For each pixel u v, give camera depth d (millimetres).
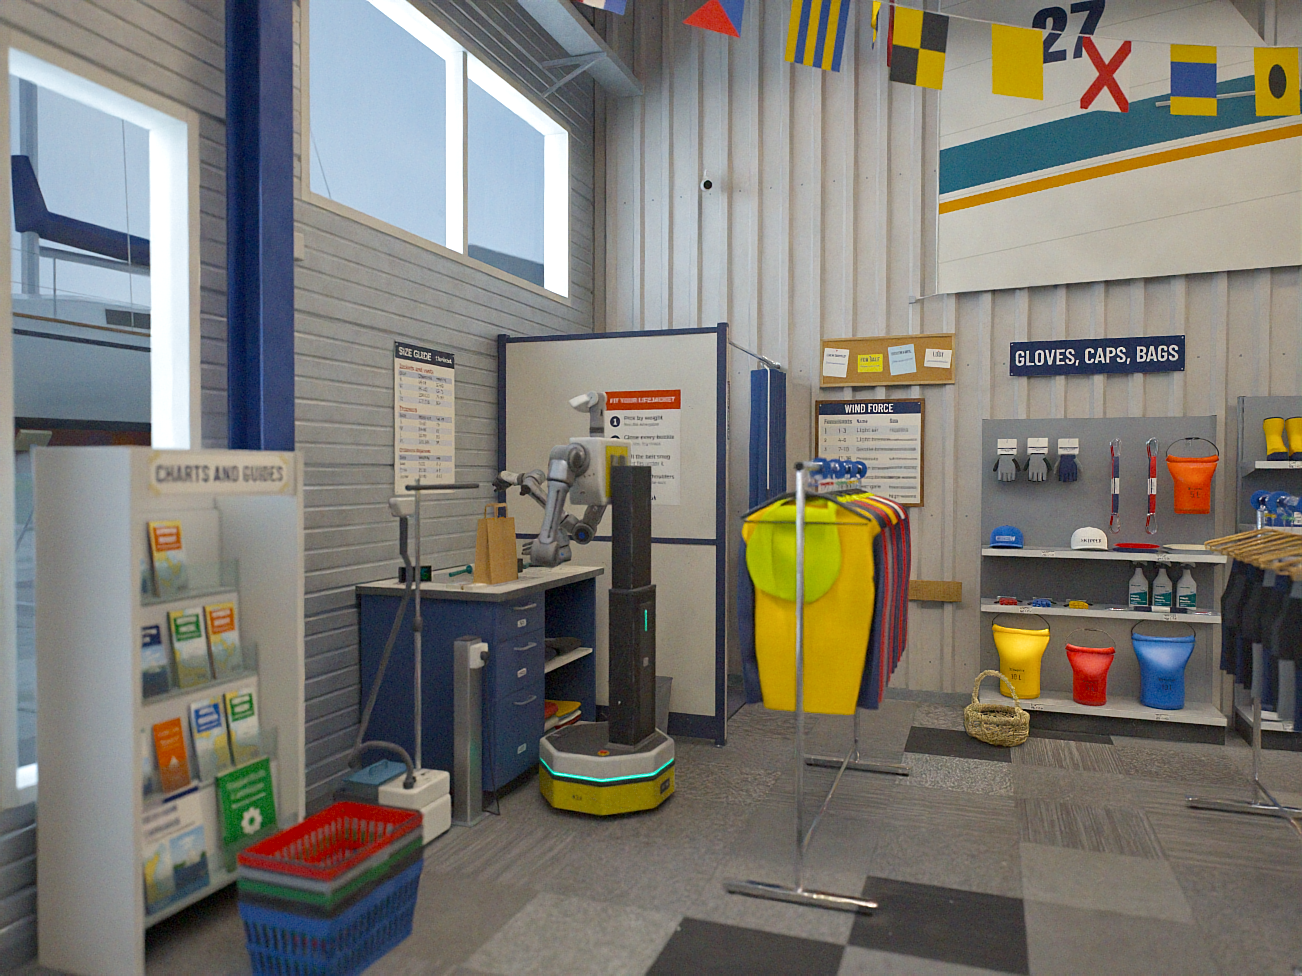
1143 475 5149
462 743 3637
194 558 3045
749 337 5931
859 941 2738
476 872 3200
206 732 2865
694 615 4719
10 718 2555
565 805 3702
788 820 3686
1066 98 5194
